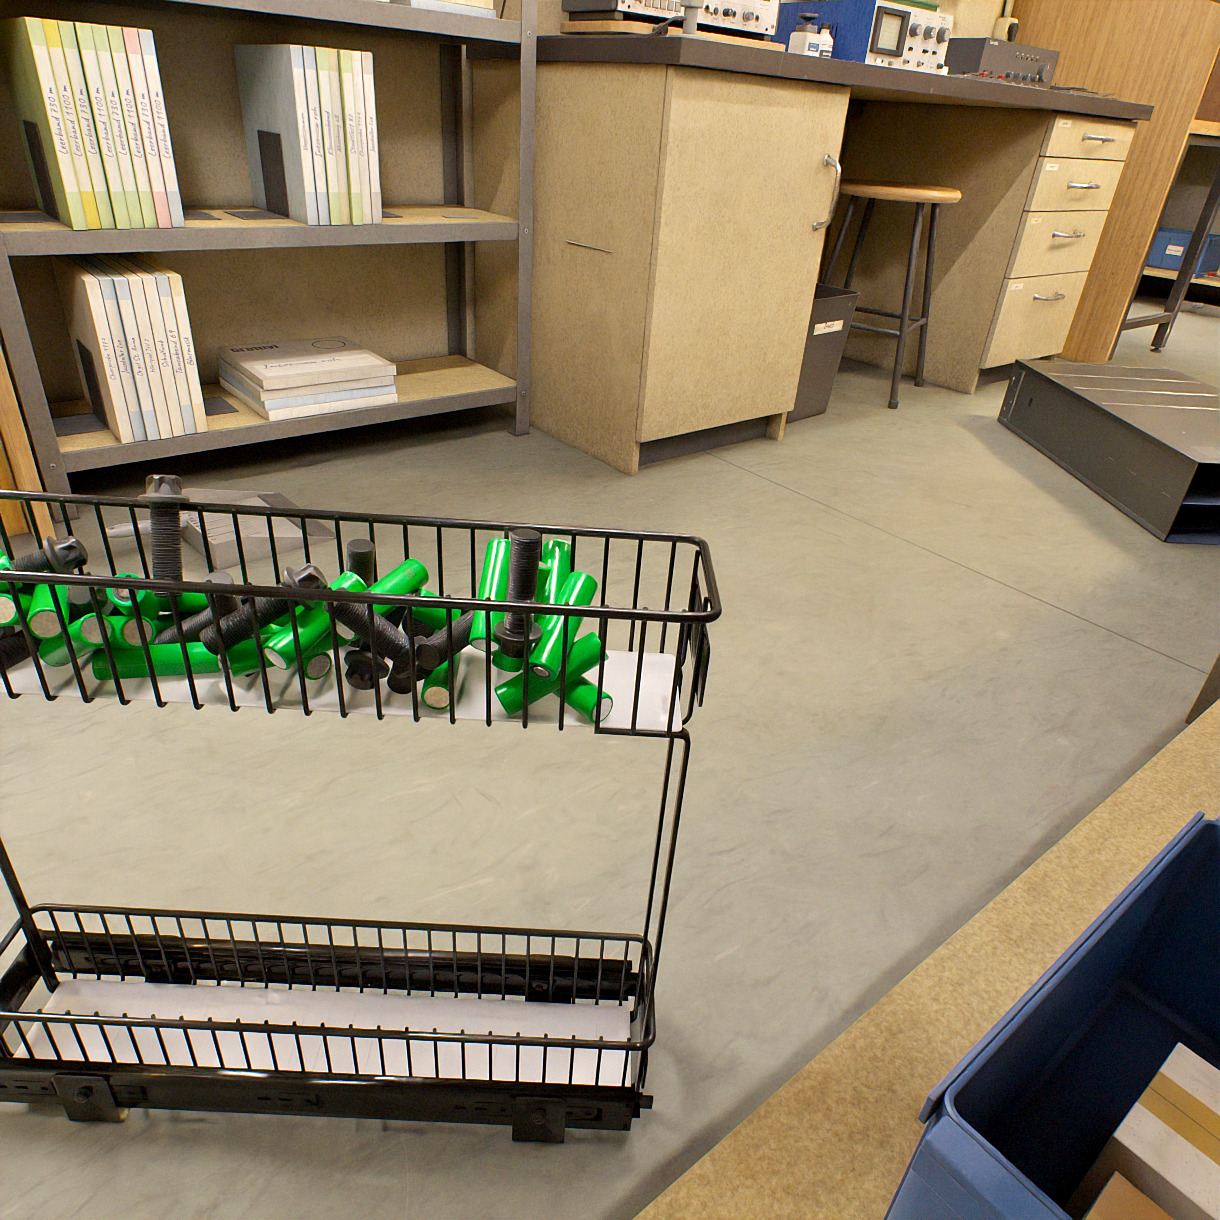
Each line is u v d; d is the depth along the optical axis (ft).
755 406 6.574
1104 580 5.192
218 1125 2.154
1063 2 9.407
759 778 3.423
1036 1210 1.161
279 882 2.821
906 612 4.683
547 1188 2.079
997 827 3.271
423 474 5.925
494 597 1.570
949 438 7.411
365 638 1.513
